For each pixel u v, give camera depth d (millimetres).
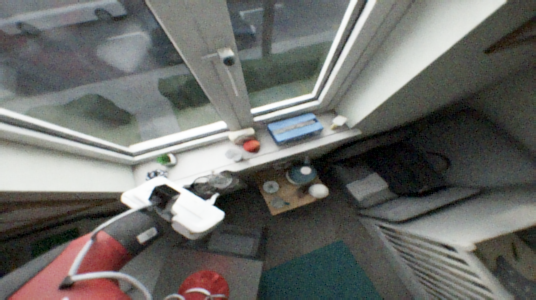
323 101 709
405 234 1023
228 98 537
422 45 389
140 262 924
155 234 280
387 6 356
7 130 358
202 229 308
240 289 691
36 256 698
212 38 305
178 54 331
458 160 979
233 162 728
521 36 389
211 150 752
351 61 501
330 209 1535
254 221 1503
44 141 423
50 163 445
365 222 1384
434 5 340
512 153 795
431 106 883
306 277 1326
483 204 956
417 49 401
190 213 336
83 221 753
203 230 308
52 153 462
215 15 271
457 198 989
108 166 615
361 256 1386
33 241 723
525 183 804
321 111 808
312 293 1285
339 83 605
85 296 181
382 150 1241
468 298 860
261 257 773
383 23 397
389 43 452
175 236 1305
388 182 1149
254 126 735
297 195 1070
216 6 259
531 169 765
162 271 720
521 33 360
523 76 744
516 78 763
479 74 600
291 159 956
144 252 979
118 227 257
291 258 1387
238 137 668
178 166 724
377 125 923
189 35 287
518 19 329
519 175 798
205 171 717
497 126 828
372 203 1161
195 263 730
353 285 1302
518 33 362
